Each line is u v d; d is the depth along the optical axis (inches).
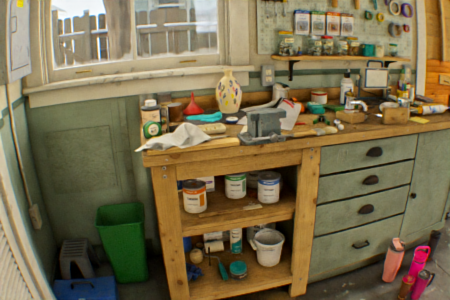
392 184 65.00
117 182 74.57
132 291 69.78
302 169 57.74
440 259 71.15
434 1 84.31
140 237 68.19
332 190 60.95
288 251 73.20
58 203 72.27
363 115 61.93
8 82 46.37
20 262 43.74
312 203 60.62
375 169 62.35
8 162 46.41
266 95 76.42
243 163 54.48
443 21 85.46
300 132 54.85
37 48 60.32
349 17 74.05
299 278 66.06
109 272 75.61
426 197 70.30
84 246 71.17
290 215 63.12
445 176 70.45
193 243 77.26
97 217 68.91
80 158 70.44
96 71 67.41
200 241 77.99
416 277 59.95
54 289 61.00
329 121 60.13
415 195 66.74
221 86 67.16
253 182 71.20
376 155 59.98
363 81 75.11
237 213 62.19
